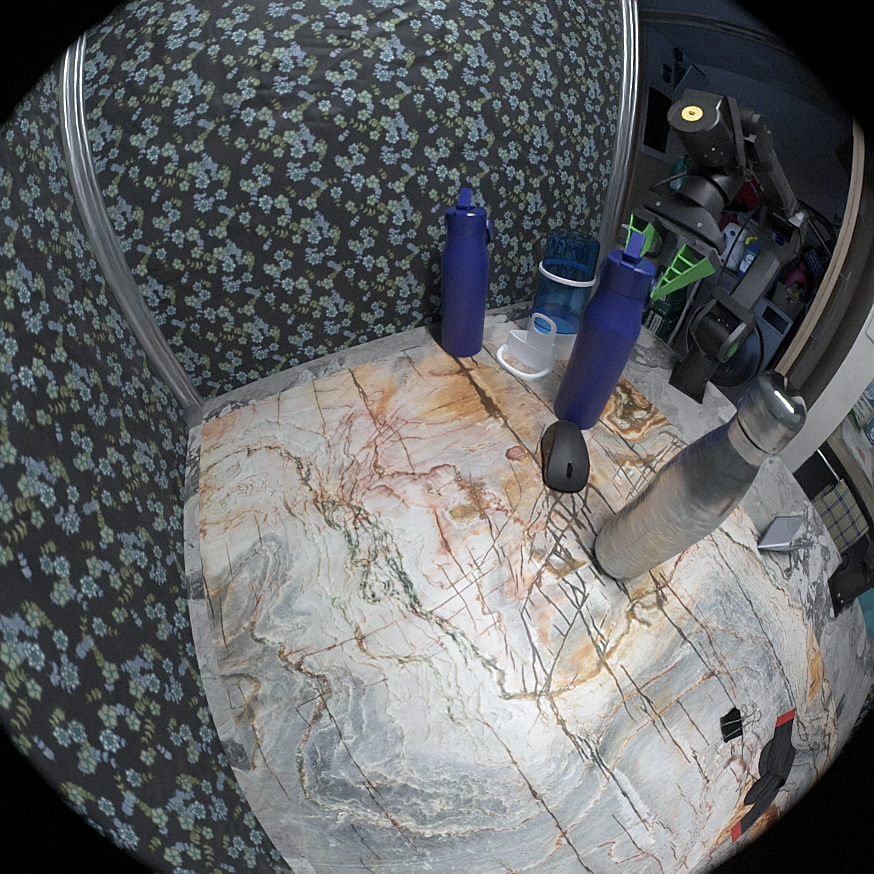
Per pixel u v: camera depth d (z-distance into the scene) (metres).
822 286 0.324
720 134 0.109
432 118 0.316
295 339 0.500
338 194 0.360
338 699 0.222
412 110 0.298
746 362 1.148
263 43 0.142
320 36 0.164
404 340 0.571
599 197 0.513
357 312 0.518
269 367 0.513
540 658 0.244
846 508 0.307
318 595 0.292
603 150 0.423
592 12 0.152
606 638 0.247
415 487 0.375
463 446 0.412
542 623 0.267
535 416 0.442
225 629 0.257
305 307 0.468
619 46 0.216
